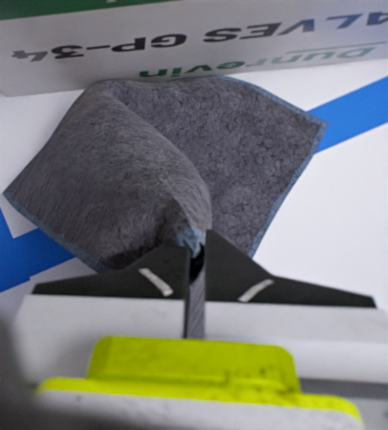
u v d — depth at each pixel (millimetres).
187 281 153
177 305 133
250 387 96
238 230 361
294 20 263
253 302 136
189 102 346
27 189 323
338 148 362
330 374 123
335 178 362
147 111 345
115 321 130
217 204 362
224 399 95
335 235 361
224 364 99
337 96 362
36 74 321
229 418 92
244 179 361
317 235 362
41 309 136
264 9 244
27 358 122
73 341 126
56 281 151
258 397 95
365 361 120
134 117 290
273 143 356
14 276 375
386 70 360
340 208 361
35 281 374
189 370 99
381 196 360
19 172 375
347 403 94
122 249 197
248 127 355
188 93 346
